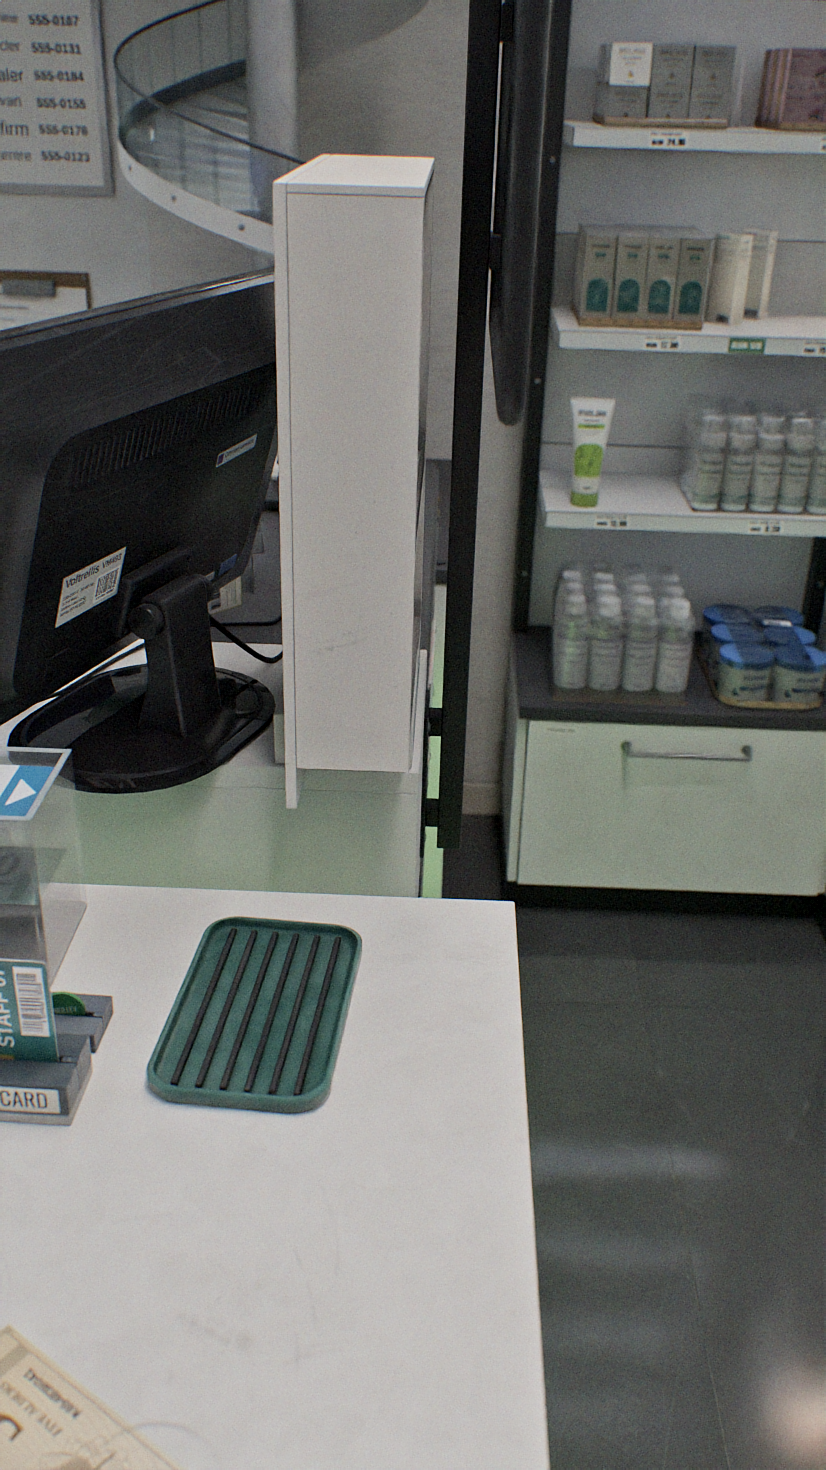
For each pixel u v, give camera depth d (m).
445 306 2.471
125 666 1.190
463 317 1.072
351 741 0.919
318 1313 0.611
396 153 2.355
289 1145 0.706
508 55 0.983
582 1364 1.699
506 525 2.660
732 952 2.513
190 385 0.938
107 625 0.988
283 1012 0.800
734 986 2.419
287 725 0.915
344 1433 0.558
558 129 2.260
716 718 2.370
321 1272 0.632
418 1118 0.727
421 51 2.280
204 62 2.299
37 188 2.439
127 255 2.496
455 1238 0.653
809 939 2.558
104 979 0.830
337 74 2.300
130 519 0.942
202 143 2.091
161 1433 0.556
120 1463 0.542
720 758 2.366
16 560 0.837
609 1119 2.101
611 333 2.198
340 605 0.874
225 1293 0.620
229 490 1.078
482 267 1.054
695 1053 2.249
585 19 2.223
